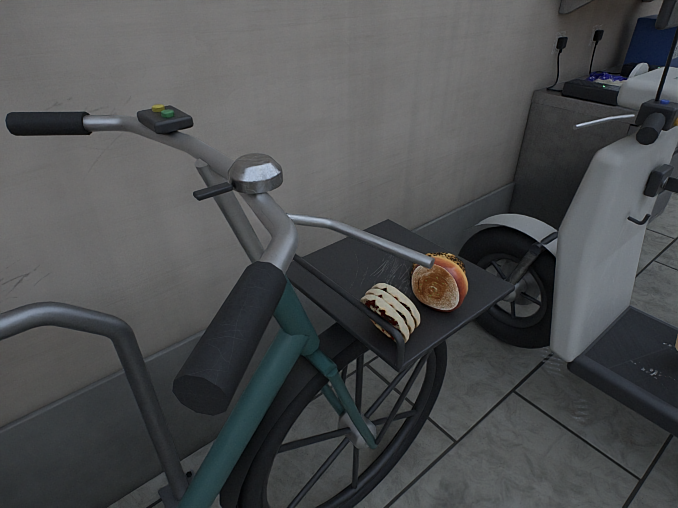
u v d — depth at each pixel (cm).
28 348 88.4
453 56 132.8
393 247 37.3
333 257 91.1
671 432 112.5
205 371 22.5
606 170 101.3
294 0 93.2
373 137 125.6
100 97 77.8
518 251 145.5
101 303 94.3
